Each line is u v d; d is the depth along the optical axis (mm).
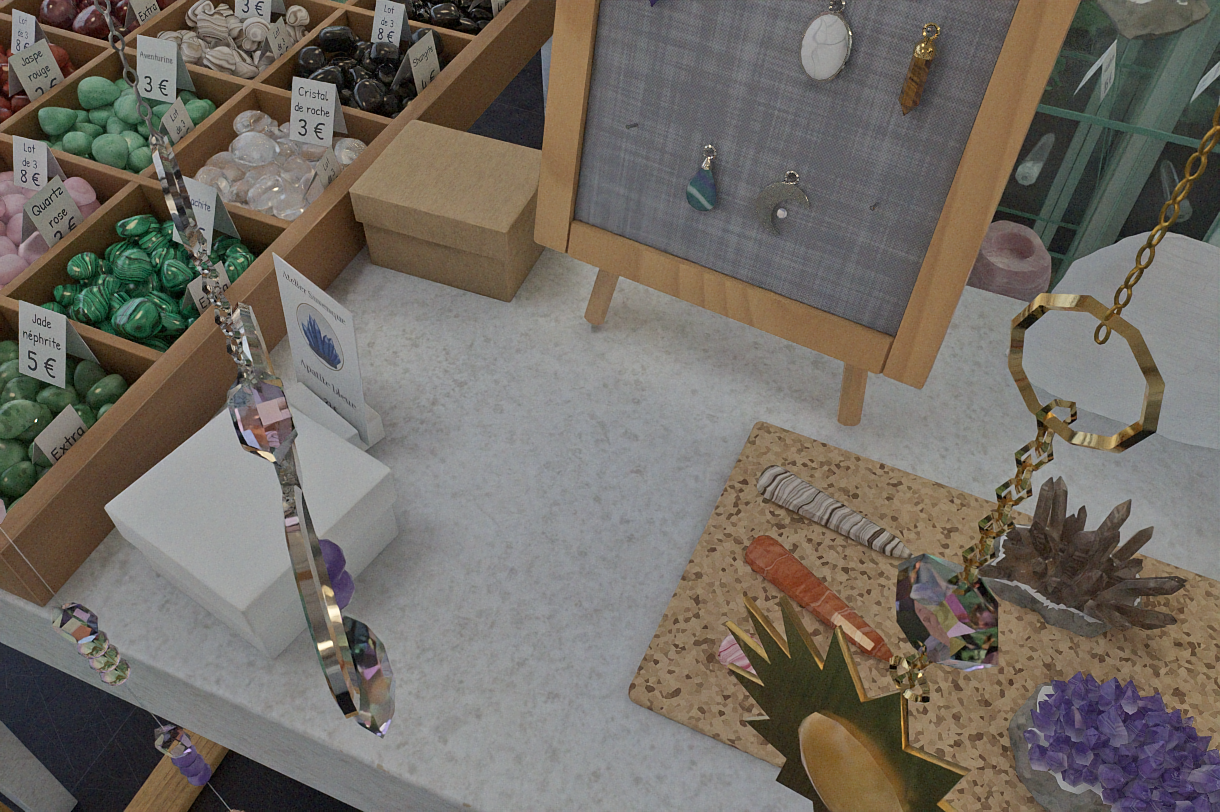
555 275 550
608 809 364
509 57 660
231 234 527
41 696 1207
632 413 487
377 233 533
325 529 385
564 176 457
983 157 367
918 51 356
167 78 595
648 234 456
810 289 431
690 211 440
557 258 559
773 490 439
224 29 640
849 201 404
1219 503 458
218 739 459
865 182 397
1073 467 470
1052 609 409
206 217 505
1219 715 386
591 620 414
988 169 368
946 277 396
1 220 540
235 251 518
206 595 380
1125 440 73
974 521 443
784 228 423
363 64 631
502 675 398
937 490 454
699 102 413
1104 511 454
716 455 471
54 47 617
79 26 639
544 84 1799
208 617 412
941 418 488
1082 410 493
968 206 378
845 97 384
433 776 371
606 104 433
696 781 372
